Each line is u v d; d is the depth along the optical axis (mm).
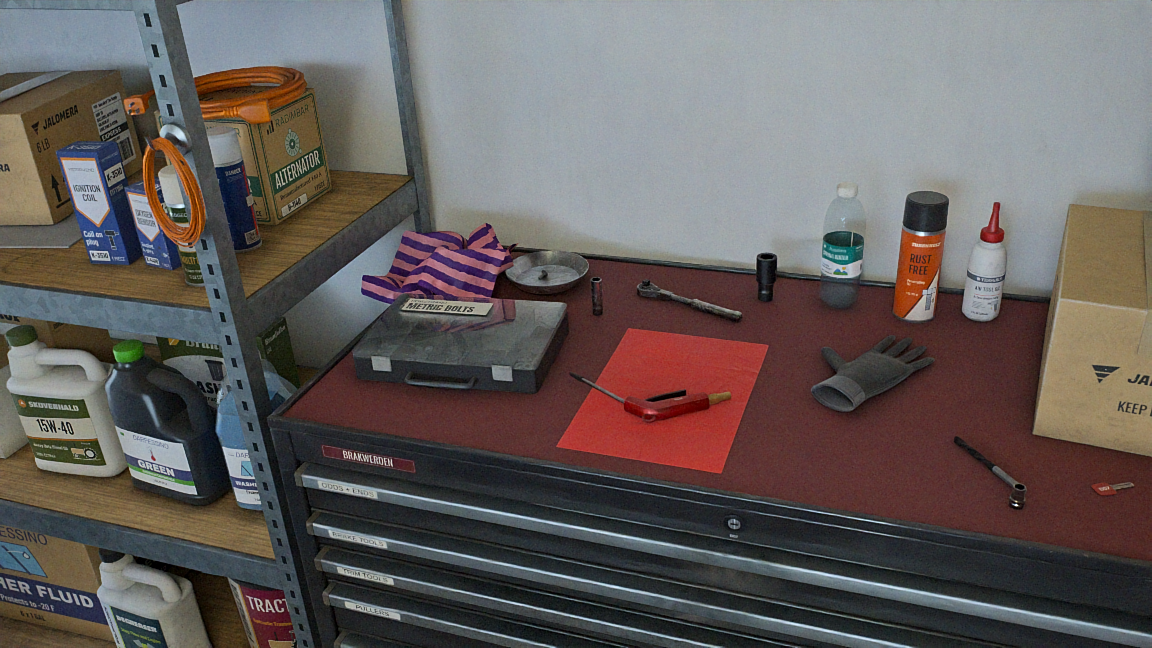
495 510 1325
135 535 1759
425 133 1917
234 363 1465
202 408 1746
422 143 1929
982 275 1531
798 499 1207
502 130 1858
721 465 1274
